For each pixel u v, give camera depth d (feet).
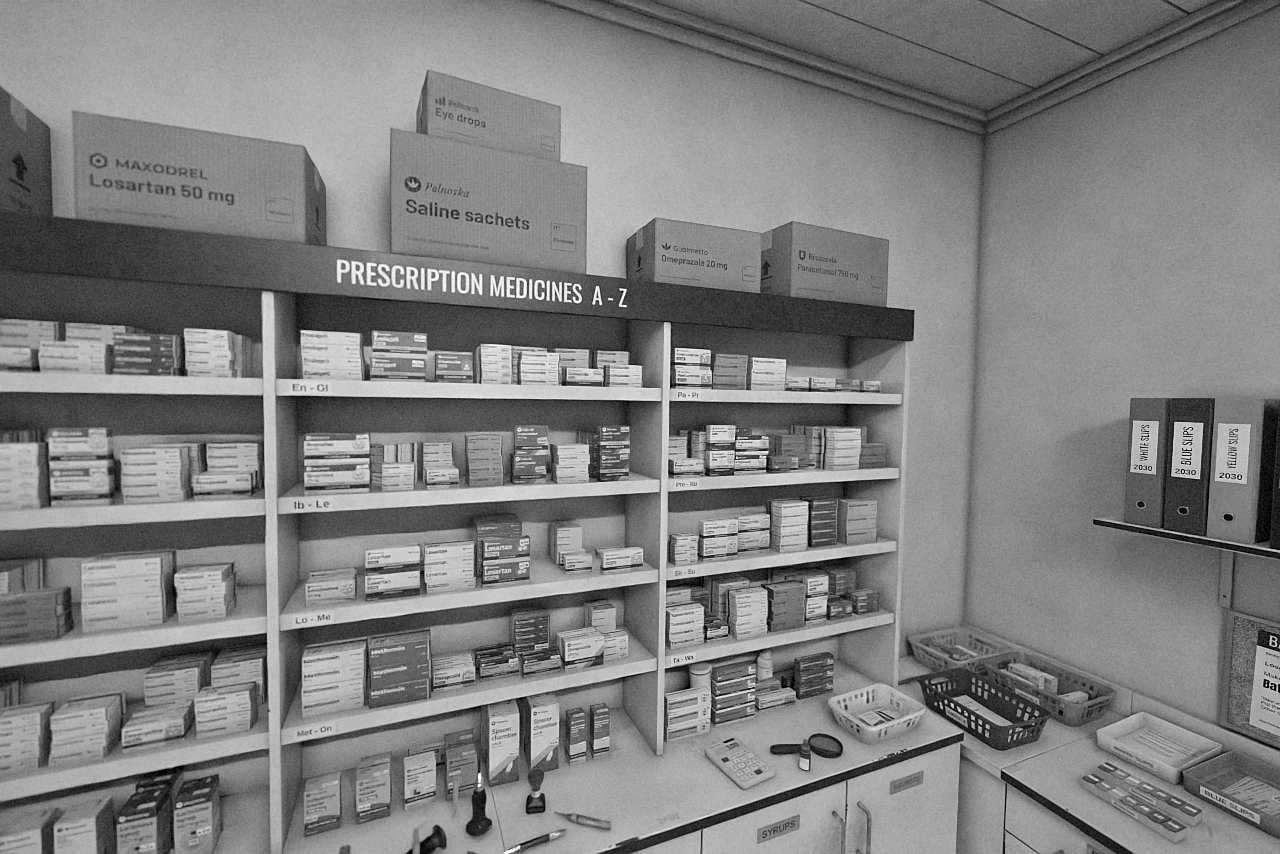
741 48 5.342
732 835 3.934
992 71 5.832
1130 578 5.415
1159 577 5.207
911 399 6.477
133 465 3.160
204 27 3.699
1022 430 6.354
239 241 3.157
